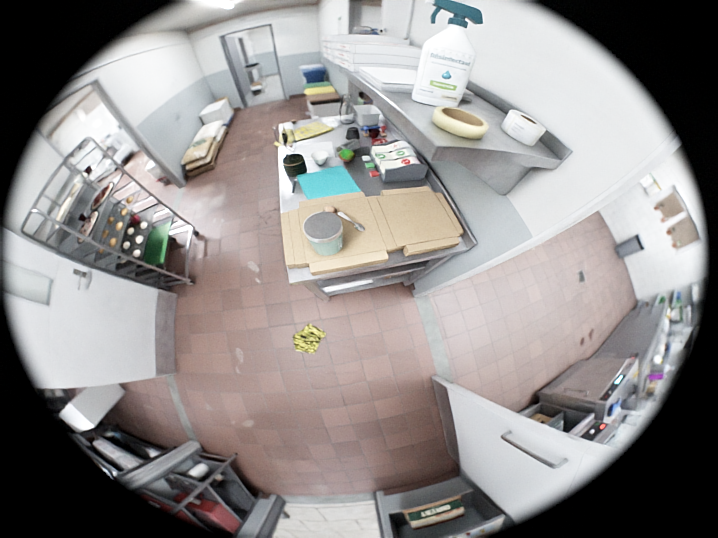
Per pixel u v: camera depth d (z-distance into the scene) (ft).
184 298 4.890
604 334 4.174
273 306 4.930
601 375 2.151
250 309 4.874
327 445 3.373
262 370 4.232
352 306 4.977
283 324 4.753
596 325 4.405
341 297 5.068
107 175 8.056
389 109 1.009
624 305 4.584
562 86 0.470
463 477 2.229
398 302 5.029
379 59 1.210
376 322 4.821
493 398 3.822
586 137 0.572
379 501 1.973
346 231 2.321
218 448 2.938
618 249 5.671
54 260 1.073
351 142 2.939
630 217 4.771
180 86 4.587
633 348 2.069
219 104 7.313
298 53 6.744
